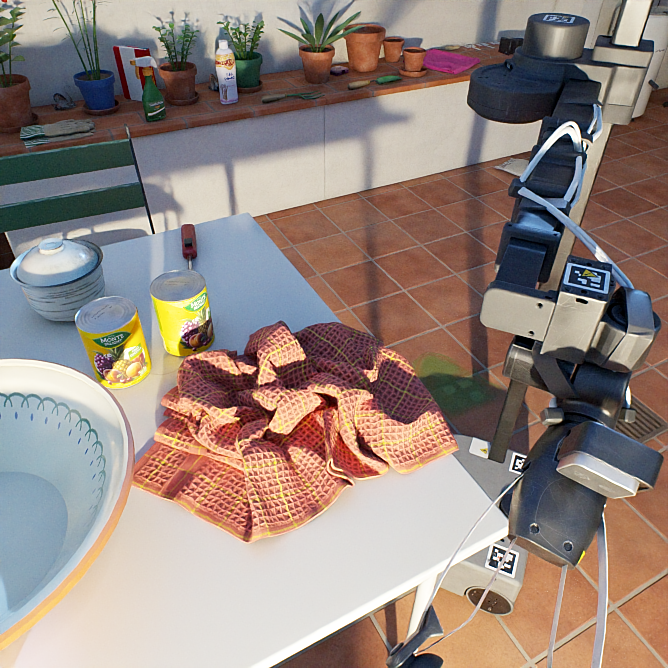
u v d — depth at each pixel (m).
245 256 1.027
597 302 0.388
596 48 0.774
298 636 0.530
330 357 0.808
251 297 0.932
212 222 1.119
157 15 2.322
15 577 0.559
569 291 0.394
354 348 0.791
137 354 0.757
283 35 2.609
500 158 3.128
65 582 0.457
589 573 1.325
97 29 2.252
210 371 0.749
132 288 0.948
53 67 2.255
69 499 0.618
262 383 0.706
